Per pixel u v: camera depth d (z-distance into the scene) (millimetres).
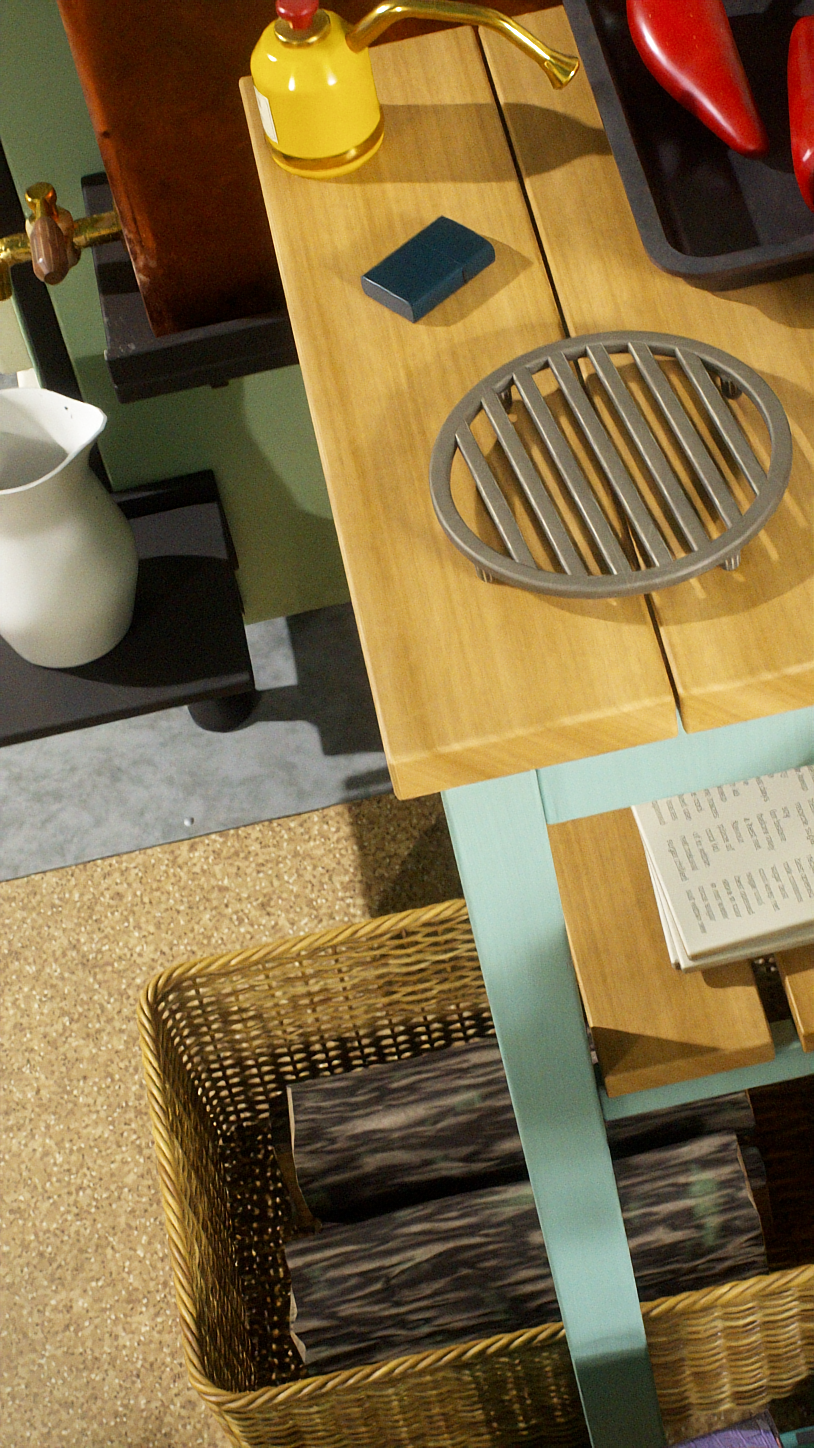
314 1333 1979
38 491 2017
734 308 1526
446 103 1654
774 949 1637
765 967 2186
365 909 2327
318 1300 1986
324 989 2140
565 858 1707
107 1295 2156
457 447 1480
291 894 2346
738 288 1528
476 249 1561
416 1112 2050
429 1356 1899
